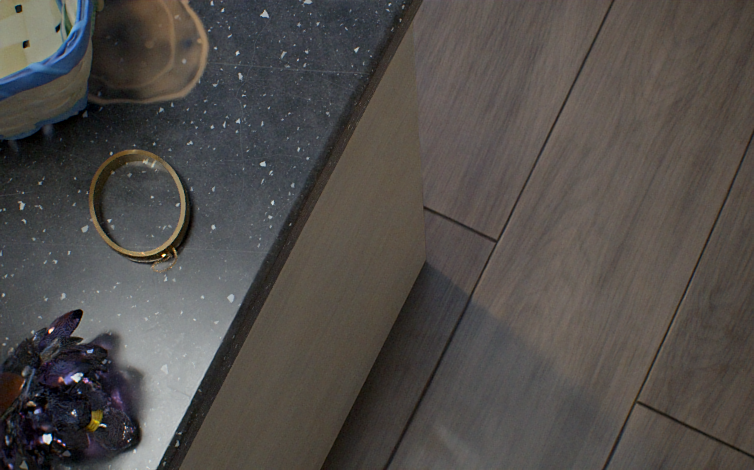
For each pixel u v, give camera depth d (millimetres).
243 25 778
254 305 749
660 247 1659
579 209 1676
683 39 1721
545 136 1700
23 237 756
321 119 762
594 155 1691
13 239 756
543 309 1649
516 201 1682
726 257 1652
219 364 736
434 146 1704
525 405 1623
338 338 1262
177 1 784
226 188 756
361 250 1155
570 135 1698
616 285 1651
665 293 1645
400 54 927
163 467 723
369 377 1641
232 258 746
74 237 754
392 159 1094
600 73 1716
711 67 1710
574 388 1624
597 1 1739
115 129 768
